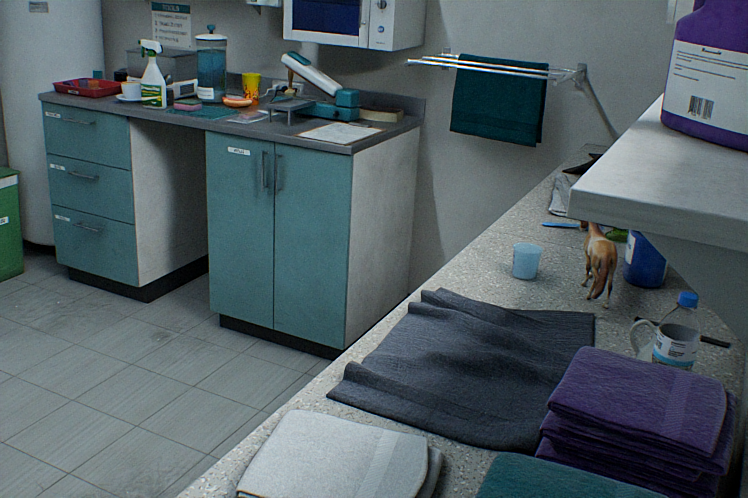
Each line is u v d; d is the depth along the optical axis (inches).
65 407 105.59
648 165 26.75
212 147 116.43
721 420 38.02
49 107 129.87
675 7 69.06
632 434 37.55
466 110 116.57
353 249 112.73
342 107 118.74
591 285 64.67
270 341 126.40
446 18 119.40
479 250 70.95
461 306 57.40
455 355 49.62
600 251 59.52
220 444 100.04
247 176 115.09
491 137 116.14
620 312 59.96
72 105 126.57
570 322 57.38
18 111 139.71
